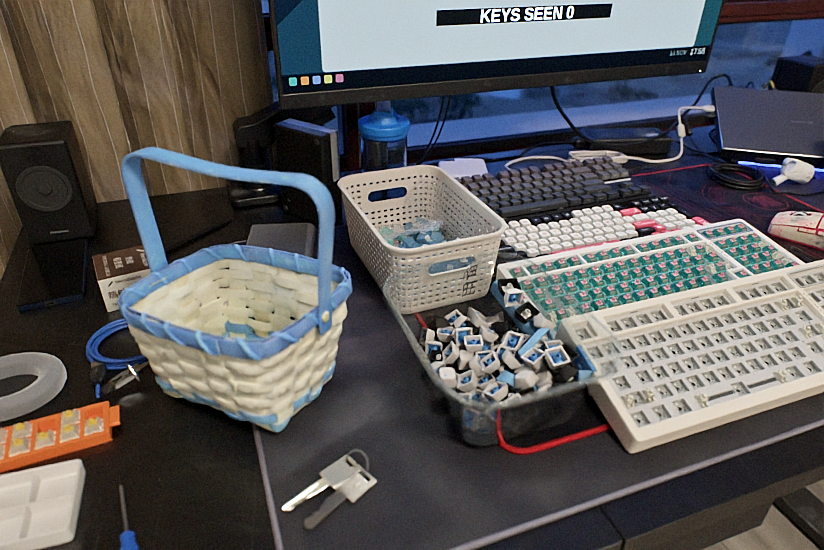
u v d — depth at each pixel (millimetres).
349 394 588
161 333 487
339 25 746
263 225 838
